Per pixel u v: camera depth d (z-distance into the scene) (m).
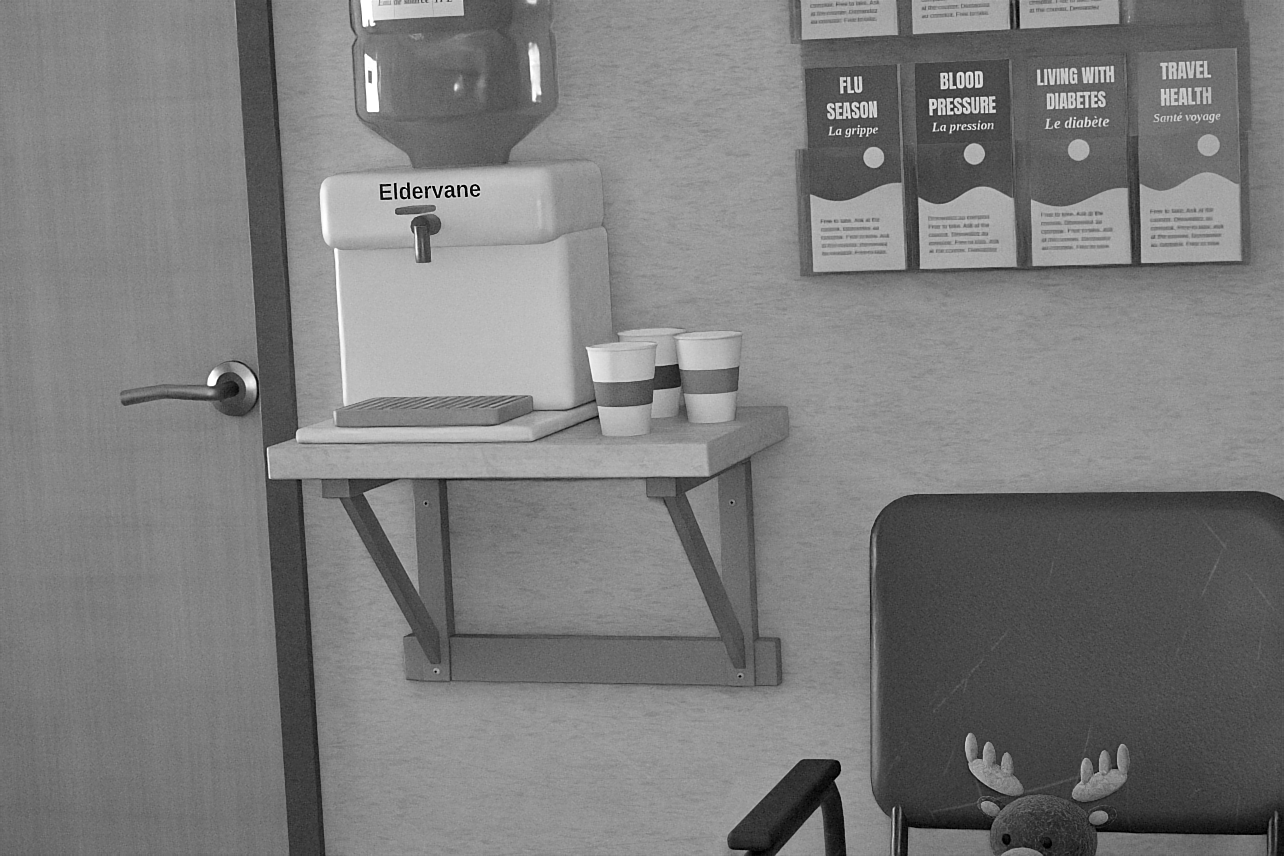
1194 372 3.147
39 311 3.622
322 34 3.394
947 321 3.220
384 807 3.491
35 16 3.575
